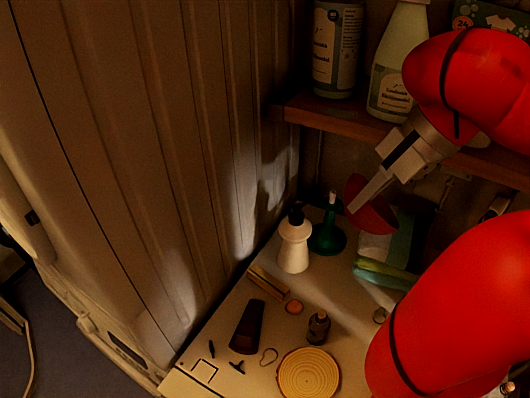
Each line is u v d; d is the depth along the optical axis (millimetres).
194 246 500
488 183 633
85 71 242
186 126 387
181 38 325
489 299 119
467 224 724
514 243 117
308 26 647
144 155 340
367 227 466
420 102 316
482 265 127
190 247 490
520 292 108
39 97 210
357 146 774
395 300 609
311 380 490
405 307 203
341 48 476
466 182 664
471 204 687
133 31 267
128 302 387
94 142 275
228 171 515
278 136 647
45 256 357
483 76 191
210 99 411
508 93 186
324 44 483
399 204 808
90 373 1283
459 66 208
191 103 380
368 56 621
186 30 330
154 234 398
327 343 550
